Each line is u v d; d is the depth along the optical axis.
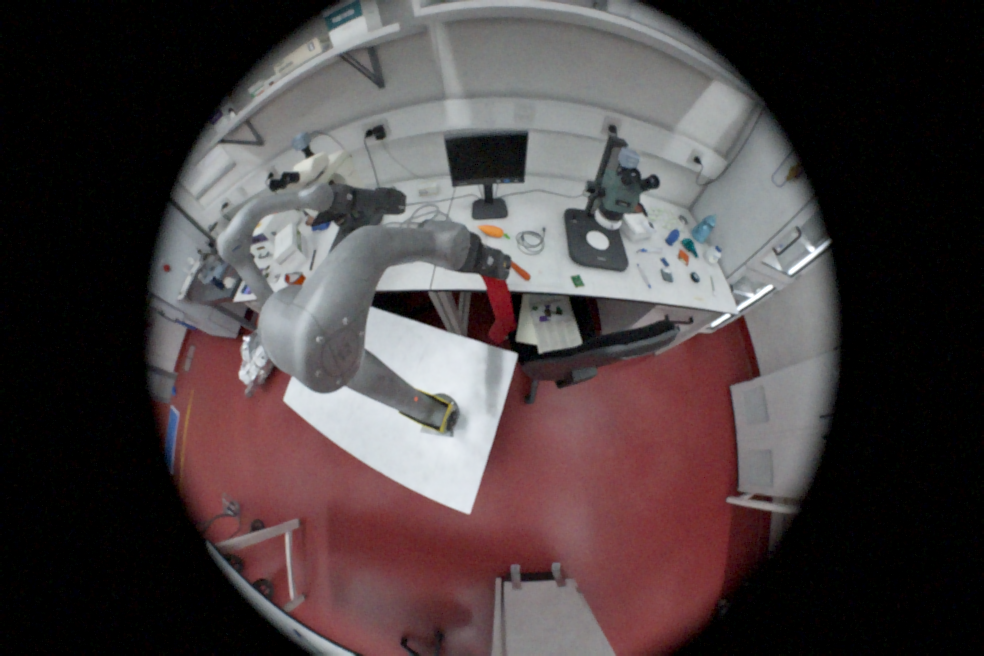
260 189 0.777
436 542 0.978
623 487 1.058
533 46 0.433
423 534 0.996
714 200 0.733
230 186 0.704
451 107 0.635
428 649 0.627
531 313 0.997
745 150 0.437
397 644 0.623
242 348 1.207
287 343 0.096
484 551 0.958
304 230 0.936
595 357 0.410
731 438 1.064
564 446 1.186
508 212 0.864
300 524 0.937
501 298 0.733
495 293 0.714
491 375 0.574
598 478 1.097
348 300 0.123
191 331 1.644
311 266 0.800
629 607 0.699
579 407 1.269
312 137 0.667
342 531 0.961
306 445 1.174
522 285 0.718
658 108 0.529
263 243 0.781
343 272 0.121
